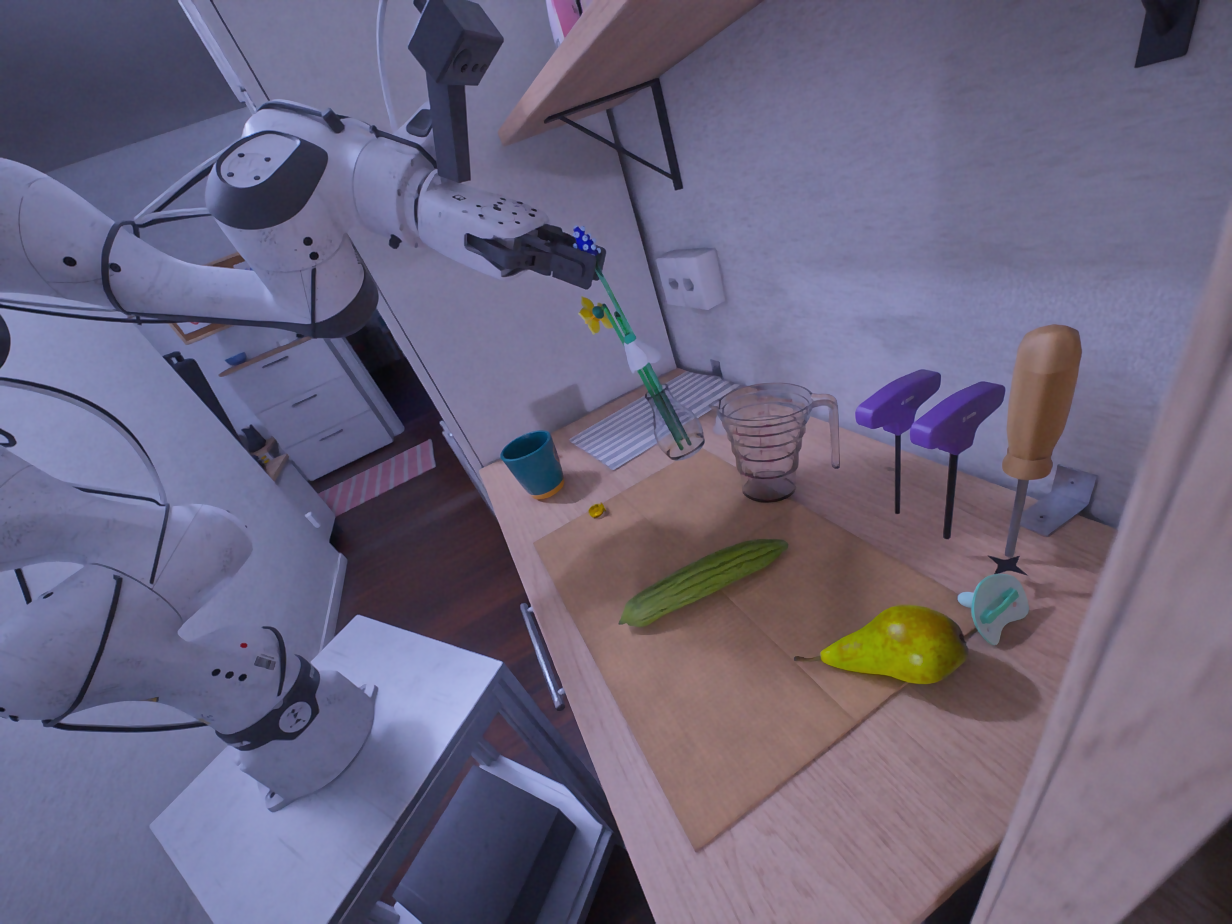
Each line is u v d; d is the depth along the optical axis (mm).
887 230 463
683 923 281
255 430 3692
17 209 367
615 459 768
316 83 622
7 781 812
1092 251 333
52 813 848
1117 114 290
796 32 445
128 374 1679
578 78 474
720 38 525
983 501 461
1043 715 305
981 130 356
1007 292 395
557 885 911
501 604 1873
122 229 440
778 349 708
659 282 940
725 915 277
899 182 430
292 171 388
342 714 643
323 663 825
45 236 381
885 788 302
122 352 1710
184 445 1778
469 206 421
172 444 1714
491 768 1156
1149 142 283
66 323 1515
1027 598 370
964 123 363
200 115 2897
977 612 348
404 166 418
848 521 499
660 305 986
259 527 1973
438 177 434
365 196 429
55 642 412
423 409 4652
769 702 368
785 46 462
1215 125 258
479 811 979
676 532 571
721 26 493
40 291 406
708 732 365
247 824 606
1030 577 383
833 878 275
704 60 561
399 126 675
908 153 410
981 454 491
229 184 375
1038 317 383
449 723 633
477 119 709
